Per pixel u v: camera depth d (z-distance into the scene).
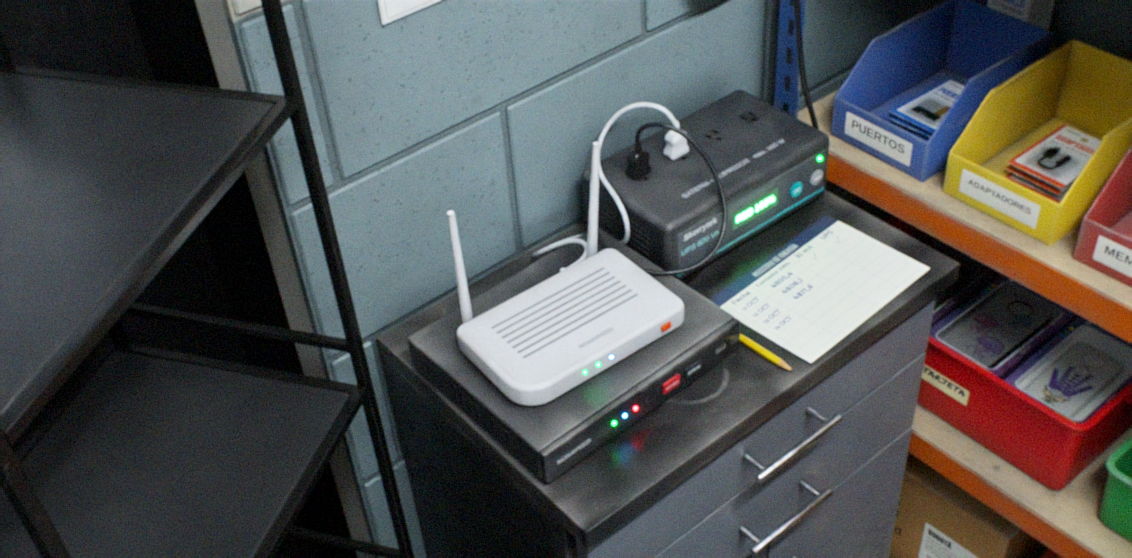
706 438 1.132
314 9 1.035
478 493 1.244
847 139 1.452
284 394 1.176
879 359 1.318
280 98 0.960
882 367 1.333
